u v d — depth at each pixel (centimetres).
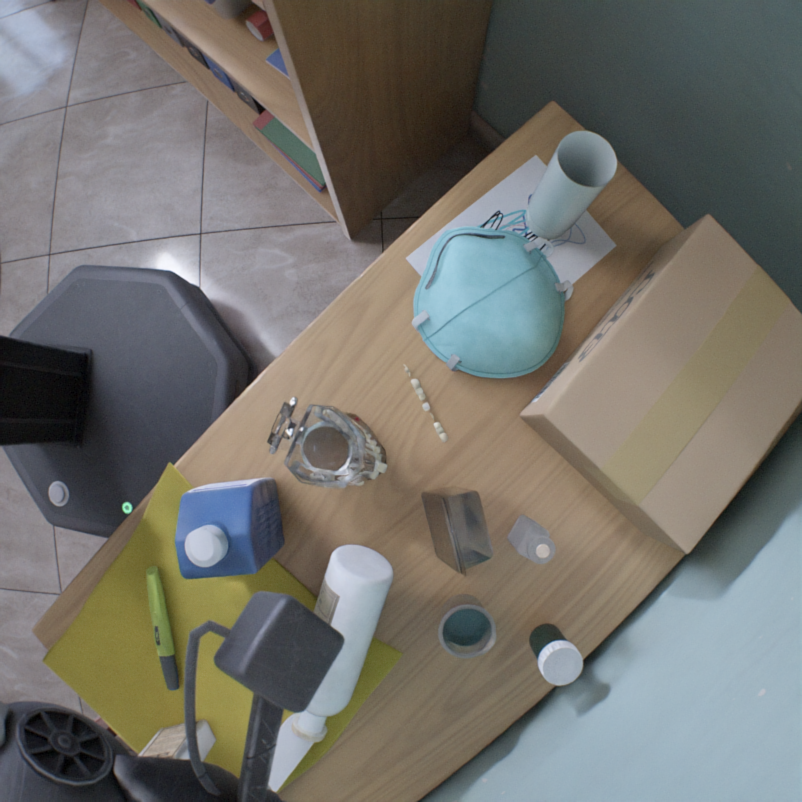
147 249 140.5
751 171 76.0
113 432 113.7
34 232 140.7
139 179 141.1
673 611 59.8
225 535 49.6
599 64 84.6
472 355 61.7
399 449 64.6
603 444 52.7
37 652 137.1
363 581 53.8
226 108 133.5
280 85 94.0
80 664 63.6
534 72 100.5
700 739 40.5
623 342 52.9
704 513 52.5
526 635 64.0
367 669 63.7
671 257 53.7
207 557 47.2
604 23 75.5
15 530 138.1
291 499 64.4
